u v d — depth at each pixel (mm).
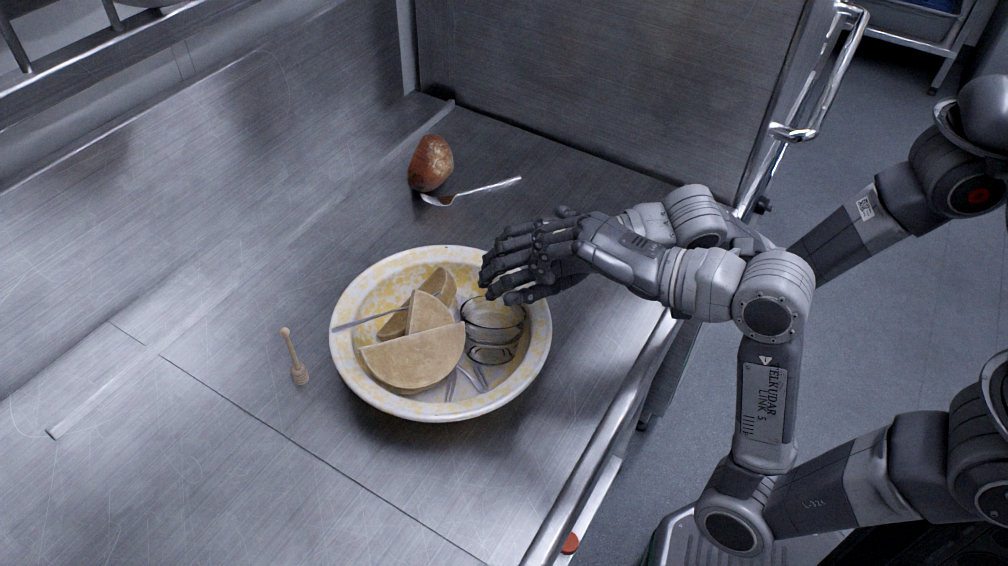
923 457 568
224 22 970
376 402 802
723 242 801
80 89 471
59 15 764
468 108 1390
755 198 1289
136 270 977
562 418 878
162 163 943
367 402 809
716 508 735
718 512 735
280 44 1048
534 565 723
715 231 761
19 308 838
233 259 1058
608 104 1203
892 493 588
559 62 1201
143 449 825
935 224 837
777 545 1418
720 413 1932
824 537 1433
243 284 1022
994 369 529
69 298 896
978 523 826
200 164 1004
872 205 864
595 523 1694
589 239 648
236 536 755
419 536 763
